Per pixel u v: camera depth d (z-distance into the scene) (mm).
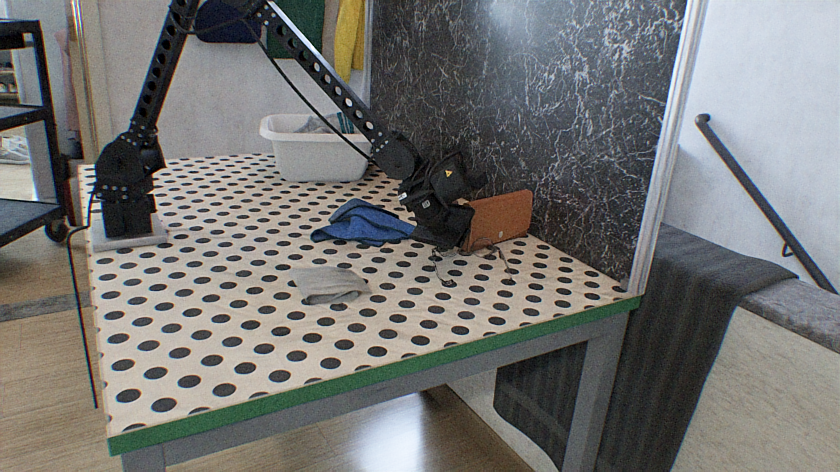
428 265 1132
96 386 1863
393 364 820
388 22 1772
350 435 1740
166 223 1242
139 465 684
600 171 1123
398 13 1713
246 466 1594
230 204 1380
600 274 1147
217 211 1330
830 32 1757
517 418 1534
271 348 830
